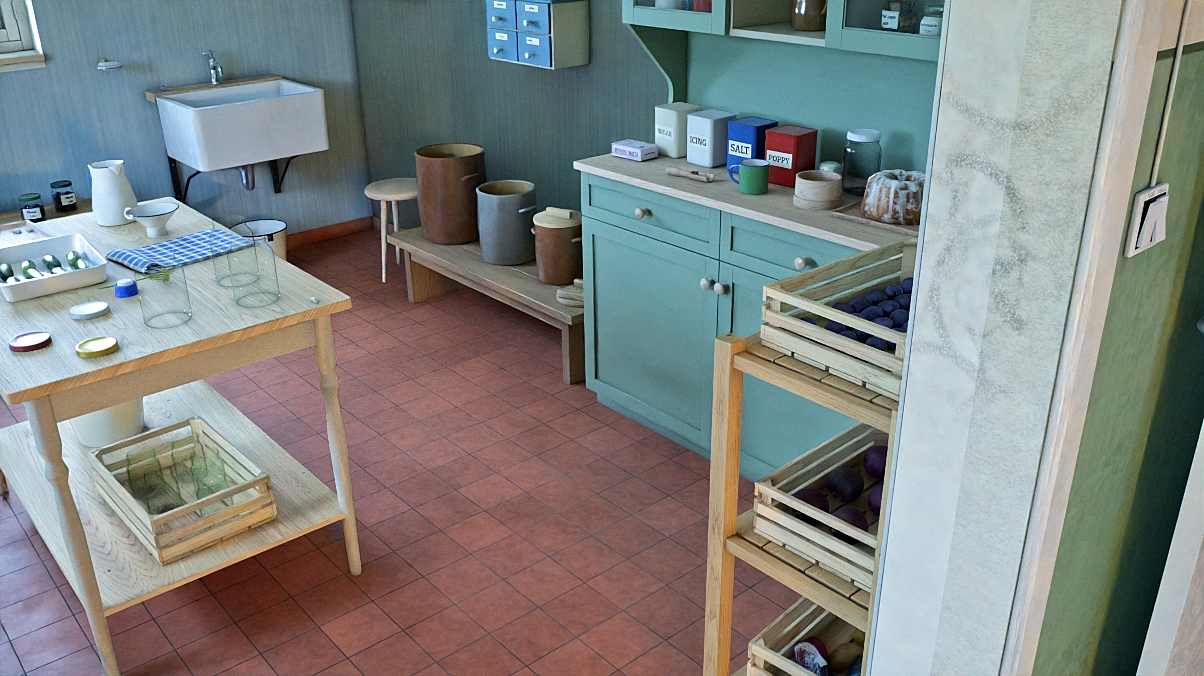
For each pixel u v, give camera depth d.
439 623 2.483
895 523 1.486
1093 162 1.120
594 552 2.742
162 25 4.417
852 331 1.743
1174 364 1.517
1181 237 1.373
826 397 1.612
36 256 2.630
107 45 4.296
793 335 1.718
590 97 3.782
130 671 2.337
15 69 4.096
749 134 2.924
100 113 4.360
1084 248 1.159
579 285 3.678
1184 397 1.601
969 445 1.350
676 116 3.127
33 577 2.667
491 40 3.849
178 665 2.354
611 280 3.232
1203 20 1.204
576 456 3.210
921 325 1.355
